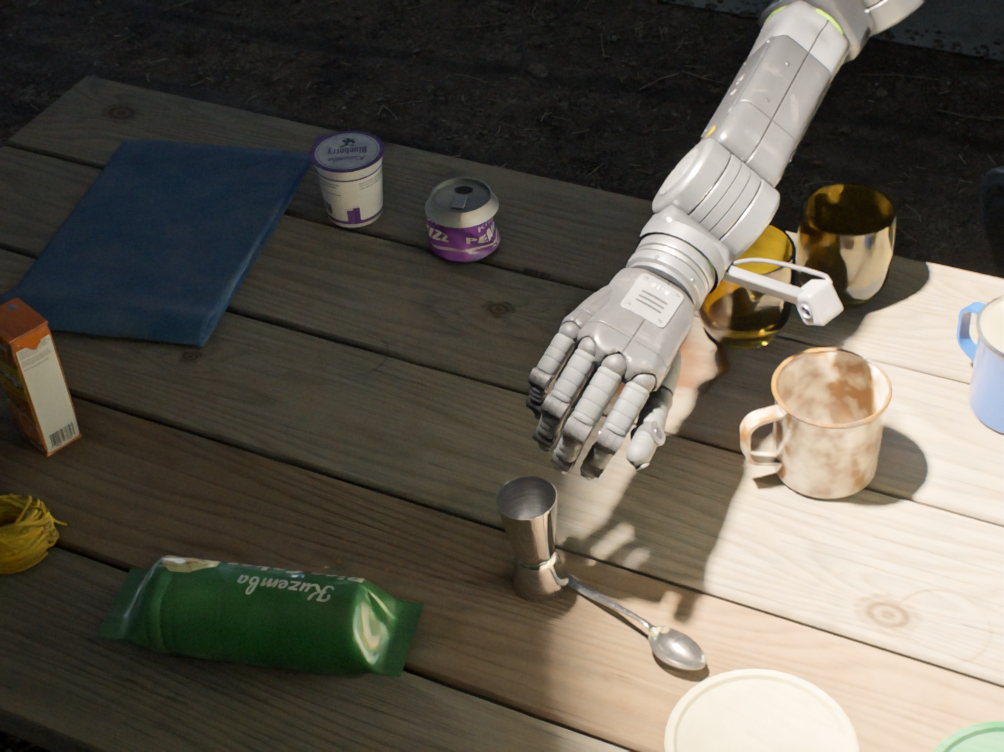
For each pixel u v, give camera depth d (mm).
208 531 1213
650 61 3125
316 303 1413
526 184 1531
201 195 1538
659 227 1137
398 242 1480
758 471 1227
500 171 1550
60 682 1113
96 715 1090
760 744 910
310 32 3292
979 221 2681
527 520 1084
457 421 1288
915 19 3178
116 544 1208
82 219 1520
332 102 3080
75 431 1292
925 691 1065
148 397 1332
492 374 1329
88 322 1390
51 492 1254
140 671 1116
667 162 2864
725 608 1128
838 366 1210
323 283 1434
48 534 1208
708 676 1085
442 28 3269
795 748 907
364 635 1065
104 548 1206
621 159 2882
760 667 1088
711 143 1157
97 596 1170
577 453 1074
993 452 1228
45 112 1680
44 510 1195
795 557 1160
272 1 3400
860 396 1215
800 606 1125
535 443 1264
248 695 1095
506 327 1373
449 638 1122
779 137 1195
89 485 1257
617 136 2937
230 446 1291
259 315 1407
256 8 3379
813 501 1200
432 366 1345
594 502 1212
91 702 1098
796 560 1157
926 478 1211
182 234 1492
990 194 1724
